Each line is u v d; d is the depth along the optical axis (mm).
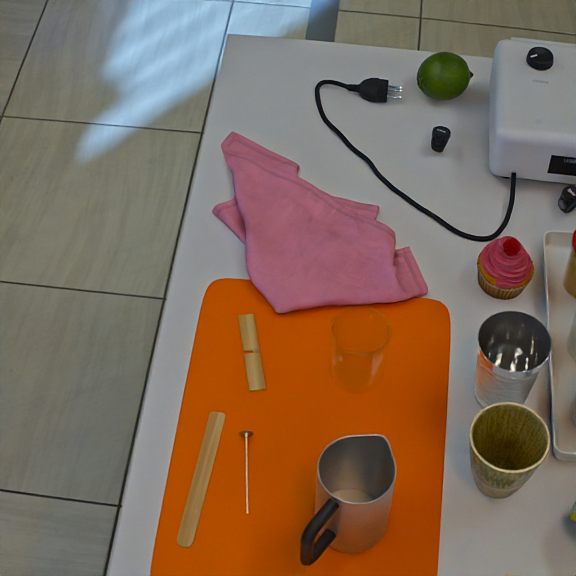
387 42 2827
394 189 1483
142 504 1224
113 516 2074
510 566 1188
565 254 1431
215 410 1292
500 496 1224
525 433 1219
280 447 1266
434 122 1562
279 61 1627
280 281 1374
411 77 1613
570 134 1427
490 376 1231
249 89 1593
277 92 1590
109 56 2782
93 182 2542
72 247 2434
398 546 1199
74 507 2082
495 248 1364
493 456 1251
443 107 1580
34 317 2327
